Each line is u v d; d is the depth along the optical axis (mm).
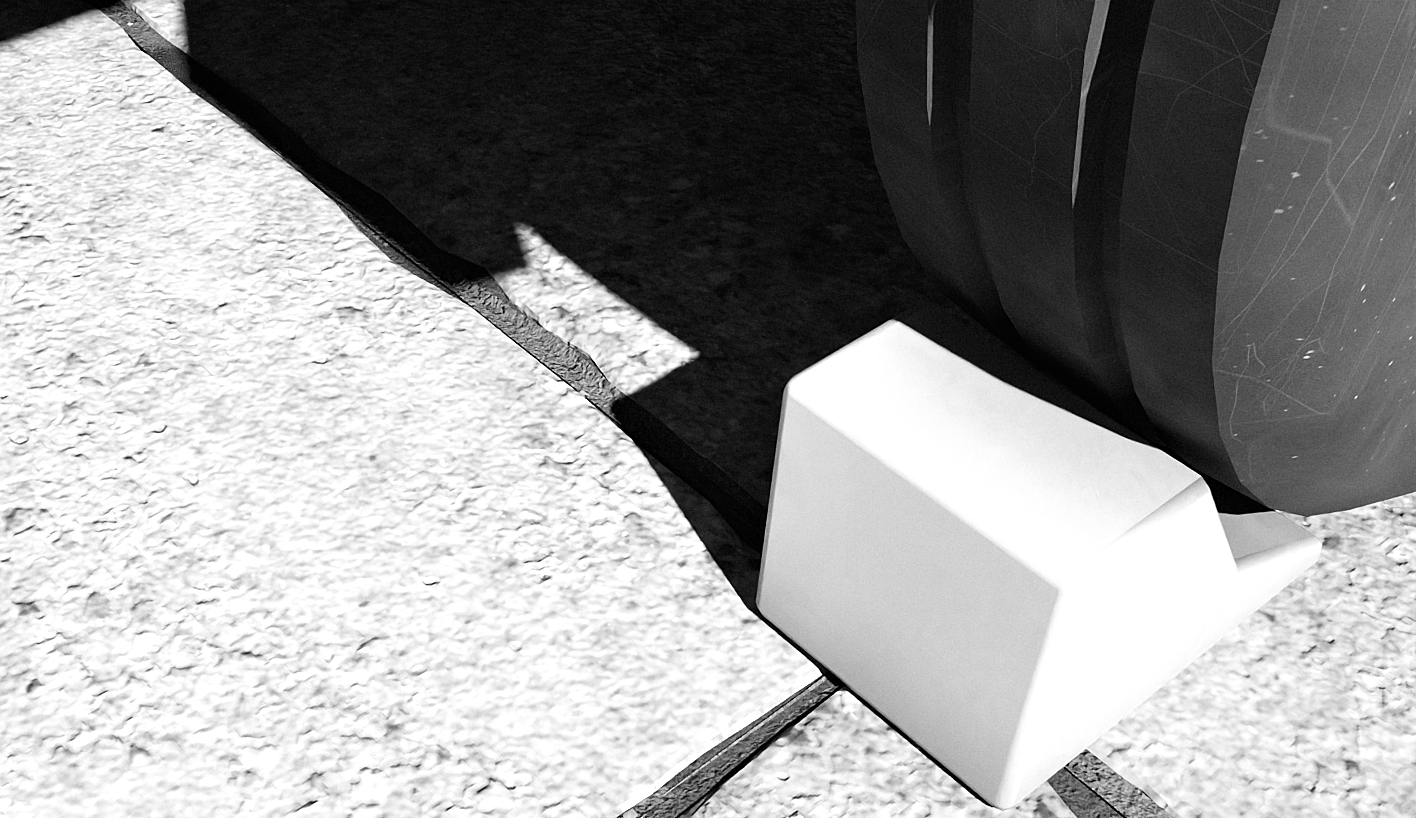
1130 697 549
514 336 708
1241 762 553
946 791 544
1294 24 352
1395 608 601
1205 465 511
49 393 677
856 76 849
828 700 570
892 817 536
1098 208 430
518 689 573
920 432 506
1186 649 561
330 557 615
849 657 559
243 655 582
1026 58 407
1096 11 384
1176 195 397
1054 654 483
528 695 571
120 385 680
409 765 550
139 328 706
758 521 635
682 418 668
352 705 567
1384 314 436
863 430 507
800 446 530
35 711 564
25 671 576
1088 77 397
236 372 687
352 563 613
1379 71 359
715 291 726
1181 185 394
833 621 557
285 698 569
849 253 745
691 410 672
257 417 668
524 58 859
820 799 541
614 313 714
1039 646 483
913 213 503
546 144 804
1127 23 385
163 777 546
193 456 652
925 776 548
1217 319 418
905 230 521
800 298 723
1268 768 552
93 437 659
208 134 809
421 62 855
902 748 556
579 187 779
